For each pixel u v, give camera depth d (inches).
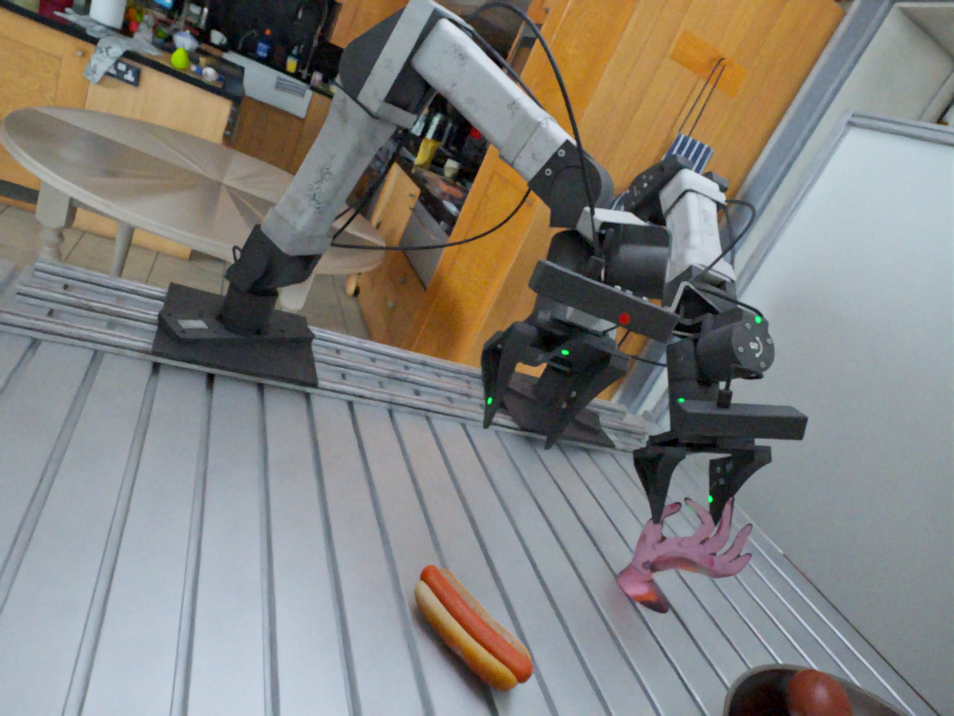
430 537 25.22
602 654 23.41
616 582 27.97
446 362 40.31
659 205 34.39
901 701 29.45
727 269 28.88
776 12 71.47
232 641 17.40
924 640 30.98
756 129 78.59
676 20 68.31
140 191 63.71
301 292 72.68
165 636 16.69
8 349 24.22
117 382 25.30
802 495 38.21
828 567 35.86
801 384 40.00
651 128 73.98
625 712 21.34
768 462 24.56
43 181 63.43
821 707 23.11
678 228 30.84
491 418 22.49
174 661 16.20
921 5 66.18
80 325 26.33
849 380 37.34
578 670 22.14
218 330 29.78
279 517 22.48
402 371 36.16
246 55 208.31
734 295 28.15
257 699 16.26
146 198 62.69
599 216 21.34
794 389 40.34
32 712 13.83
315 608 19.61
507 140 22.94
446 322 92.08
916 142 37.17
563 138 22.10
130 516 19.68
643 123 73.33
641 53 68.98
